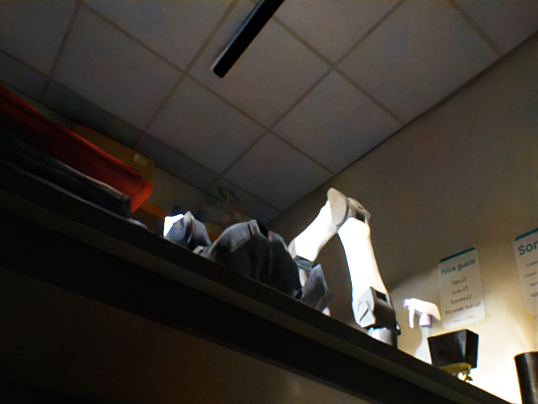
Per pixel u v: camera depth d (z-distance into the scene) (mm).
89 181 626
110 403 1355
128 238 597
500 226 2036
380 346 826
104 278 601
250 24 2255
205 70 2591
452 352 1146
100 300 606
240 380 1030
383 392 849
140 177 695
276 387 1043
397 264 2451
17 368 1145
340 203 1228
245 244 746
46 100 2921
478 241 2100
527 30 2209
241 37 2316
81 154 644
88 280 588
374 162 2896
